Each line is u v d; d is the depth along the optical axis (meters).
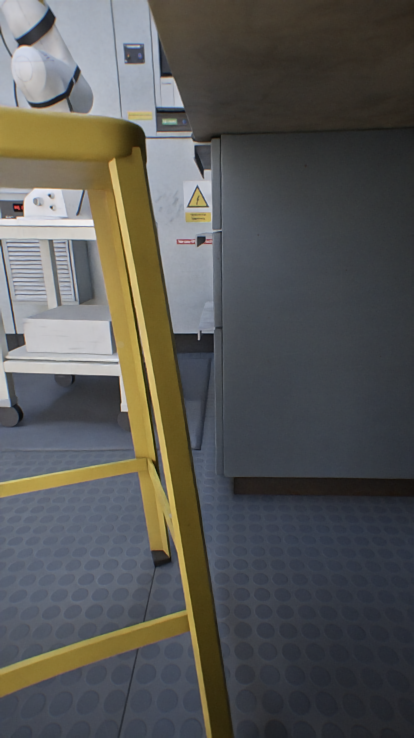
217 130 0.754
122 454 1.197
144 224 0.351
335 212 0.813
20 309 2.103
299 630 0.676
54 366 1.282
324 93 0.560
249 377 0.912
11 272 1.848
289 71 0.480
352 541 0.860
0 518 0.946
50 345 1.329
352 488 0.997
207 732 0.466
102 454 1.199
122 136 0.331
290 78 0.501
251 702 0.580
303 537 0.871
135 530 0.897
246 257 0.840
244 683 0.602
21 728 0.568
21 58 1.118
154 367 0.371
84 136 0.319
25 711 0.583
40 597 0.744
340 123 0.723
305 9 0.353
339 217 0.816
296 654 0.640
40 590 0.758
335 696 0.588
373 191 0.802
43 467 1.141
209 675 0.453
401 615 0.703
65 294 1.884
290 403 0.928
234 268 0.846
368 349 0.889
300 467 0.973
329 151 0.784
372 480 0.990
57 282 1.597
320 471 0.975
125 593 0.747
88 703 0.585
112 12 1.770
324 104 0.609
